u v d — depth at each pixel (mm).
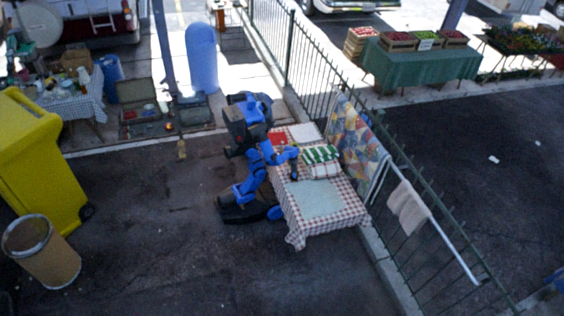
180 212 3338
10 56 3216
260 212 3226
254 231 3245
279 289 2847
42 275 2438
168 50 4261
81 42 4663
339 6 6090
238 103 2495
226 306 2706
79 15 4455
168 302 2684
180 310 2646
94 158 3770
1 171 2135
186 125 4255
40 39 4261
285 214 2774
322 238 3245
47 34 4250
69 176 2782
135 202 3380
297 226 2514
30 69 3992
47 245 2326
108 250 2967
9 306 2466
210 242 3123
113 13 4624
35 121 2305
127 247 3009
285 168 2844
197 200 3461
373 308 2775
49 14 4071
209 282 2843
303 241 2501
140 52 5605
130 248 3005
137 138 4064
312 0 6746
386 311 2761
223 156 3951
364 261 3097
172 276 2852
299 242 2502
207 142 4105
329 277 2959
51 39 4323
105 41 4805
